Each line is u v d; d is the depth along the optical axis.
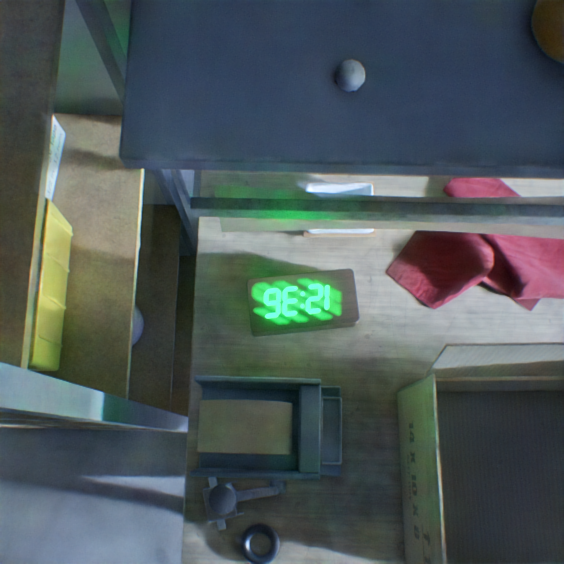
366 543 1.089
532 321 1.165
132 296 1.077
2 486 1.980
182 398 1.913
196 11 0.595
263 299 1.130
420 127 0.569
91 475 1.985
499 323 1.164
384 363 1.151
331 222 0.917
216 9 0.595
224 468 1.086
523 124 0.569
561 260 1.184
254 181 1.224
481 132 0.568
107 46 0.949
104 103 1.157
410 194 1.216
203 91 0.578
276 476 0.967
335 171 0.581
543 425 1.119
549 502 1.093
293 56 0.585
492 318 1.166
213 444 0.967
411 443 1.024
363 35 0.588
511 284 1.175
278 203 0.793
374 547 1.087
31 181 0.652
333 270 1.140
